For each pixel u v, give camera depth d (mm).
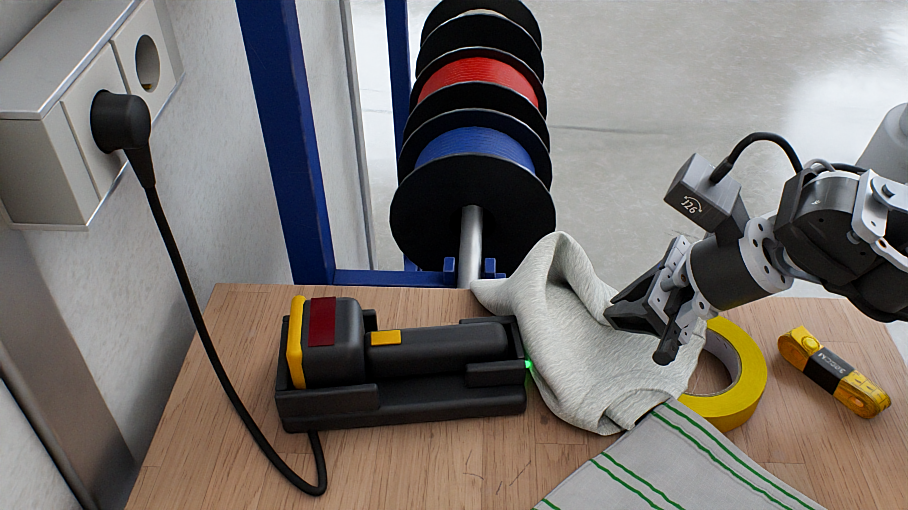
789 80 2815
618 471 596
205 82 806
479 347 624
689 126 2588
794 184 533
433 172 872
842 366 648
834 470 598
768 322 715
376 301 740
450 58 1056
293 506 578
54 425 520
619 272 2054
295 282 829
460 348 623
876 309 565
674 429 607
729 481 589
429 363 626
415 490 587
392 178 2380
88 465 566
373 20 3220
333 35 1448
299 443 620
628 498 577
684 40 3060
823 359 654
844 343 695
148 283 682
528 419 636
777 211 566
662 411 613
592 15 3239
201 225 804
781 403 646
